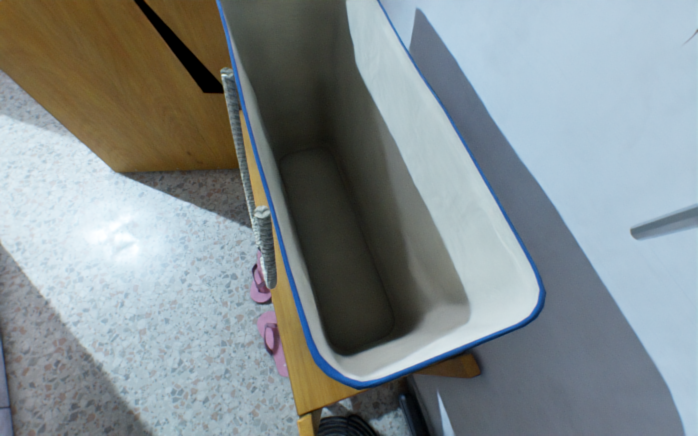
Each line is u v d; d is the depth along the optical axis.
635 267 0.210
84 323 0.945
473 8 0.290
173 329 0.952
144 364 0.908
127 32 0.709
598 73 0.200
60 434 0.827
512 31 0.255
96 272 1.011
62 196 1.118
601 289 0.238
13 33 0.691
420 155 0.285
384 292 0.512
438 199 0.276
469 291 0.262
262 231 0.255
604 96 0.200
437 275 0.318
